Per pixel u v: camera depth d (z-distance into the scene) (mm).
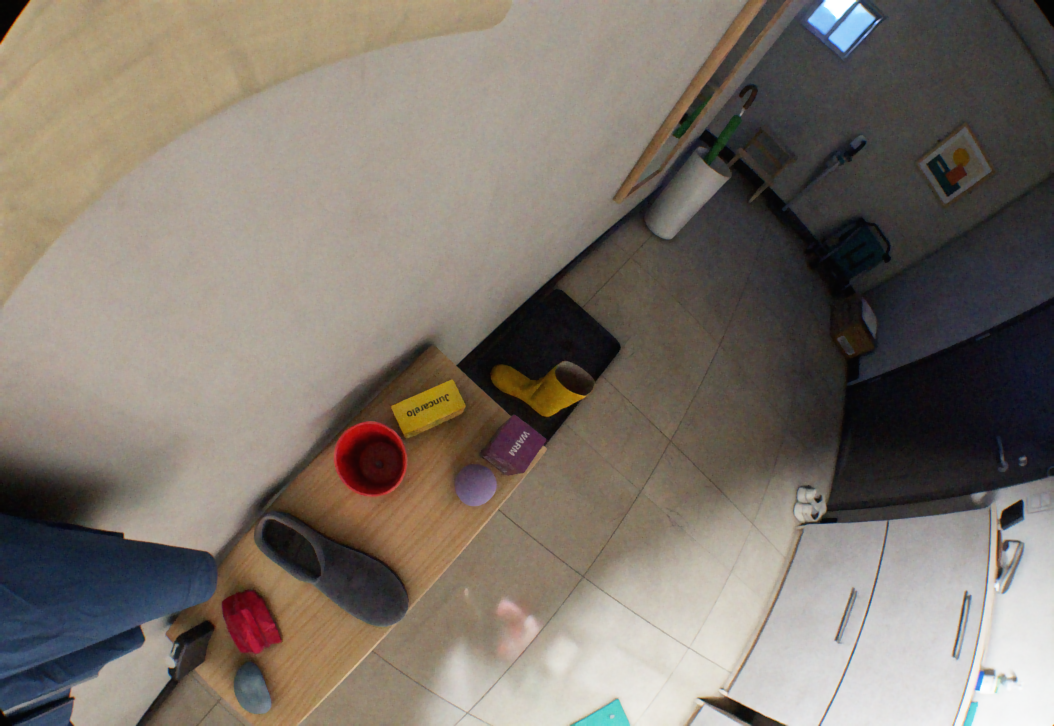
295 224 187
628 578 1019
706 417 1322
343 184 197
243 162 120
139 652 231
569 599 948
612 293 1377
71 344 76
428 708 711
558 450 1099
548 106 309
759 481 1309
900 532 759
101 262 77
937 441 941
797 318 1823
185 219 111
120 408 126
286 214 174
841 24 949
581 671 870
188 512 256
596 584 986
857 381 1749
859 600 738
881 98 1101
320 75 116
